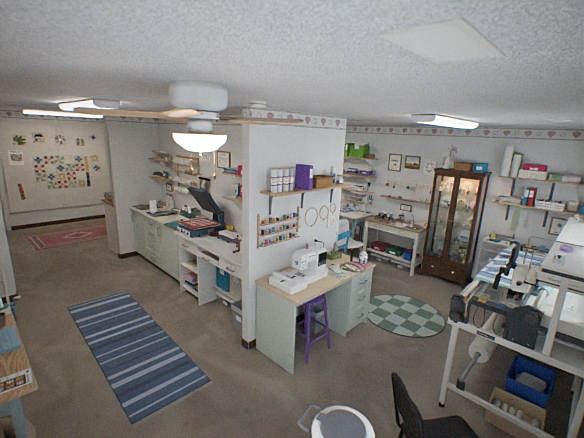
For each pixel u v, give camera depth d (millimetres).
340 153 3758
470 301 2402
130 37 810
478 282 2773
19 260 5161
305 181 3141
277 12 599
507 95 1501
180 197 5211
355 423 999
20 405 1772
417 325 3837
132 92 2090
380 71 1088
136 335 3422
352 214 5942
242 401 2649
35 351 3122
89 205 7502
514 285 2350
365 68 1051
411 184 5507
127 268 5044
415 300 4431
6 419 2252
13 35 840
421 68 1015
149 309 3932
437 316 4052
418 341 3541
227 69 1172
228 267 3446
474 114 2601
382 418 2547
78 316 3715
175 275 4548
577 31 629
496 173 4631
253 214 2981
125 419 2439
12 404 1744
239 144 3942
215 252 3528
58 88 2048
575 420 2059
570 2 504
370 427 999
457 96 1608
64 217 7193
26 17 691
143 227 5126
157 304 4051
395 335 3630
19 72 1460
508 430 2464
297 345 3383
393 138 5626
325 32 703
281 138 3046
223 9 596
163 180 5058
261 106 2314
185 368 2980
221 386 2795
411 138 5407
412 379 2976
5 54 1082
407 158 5491
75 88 2006
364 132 5999
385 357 3258
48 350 3144
